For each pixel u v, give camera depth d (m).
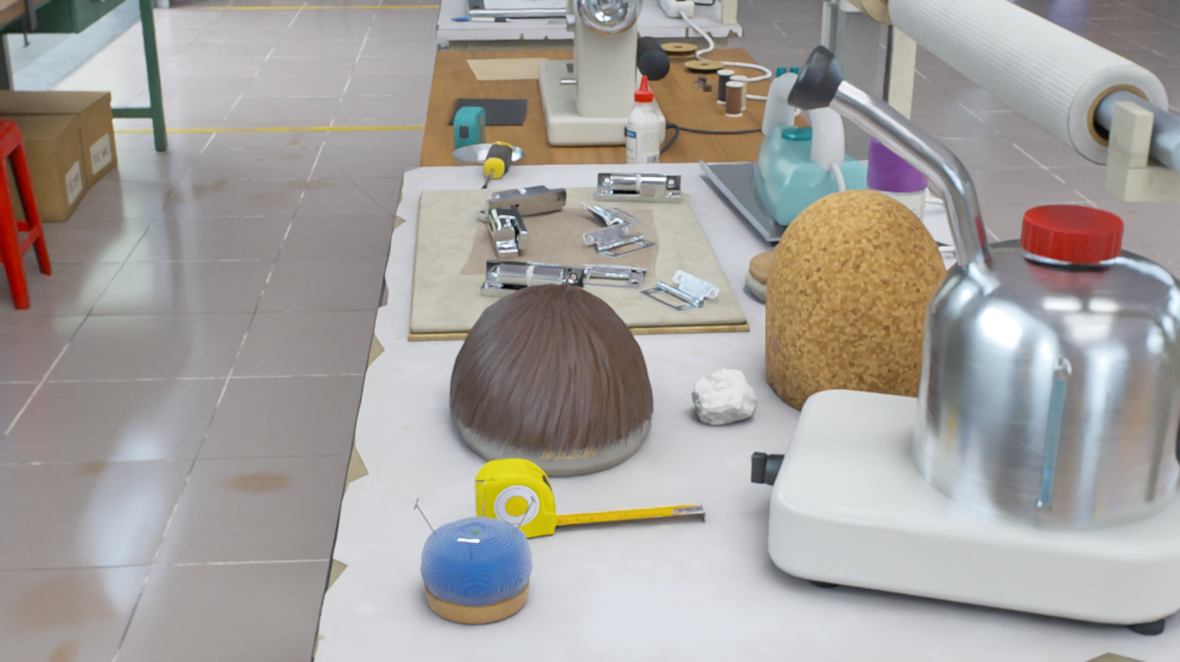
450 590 0.914
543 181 1.868
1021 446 0.898
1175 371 0.887
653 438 1.176
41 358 3.526
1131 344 0.871
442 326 1.365
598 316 1.158
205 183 4.938
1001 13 1.039
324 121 5.757
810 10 8.209
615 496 1.085
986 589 0.921
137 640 2.418
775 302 1.225
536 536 1.029
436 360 1.323
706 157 2.328
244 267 4.145
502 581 0.915
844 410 1.070
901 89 1.874
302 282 4.030
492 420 1.117
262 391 3.350
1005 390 0.892
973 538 0.912
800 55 7.013
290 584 2.580
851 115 0.930
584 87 2.349
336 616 0.934
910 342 1.168
